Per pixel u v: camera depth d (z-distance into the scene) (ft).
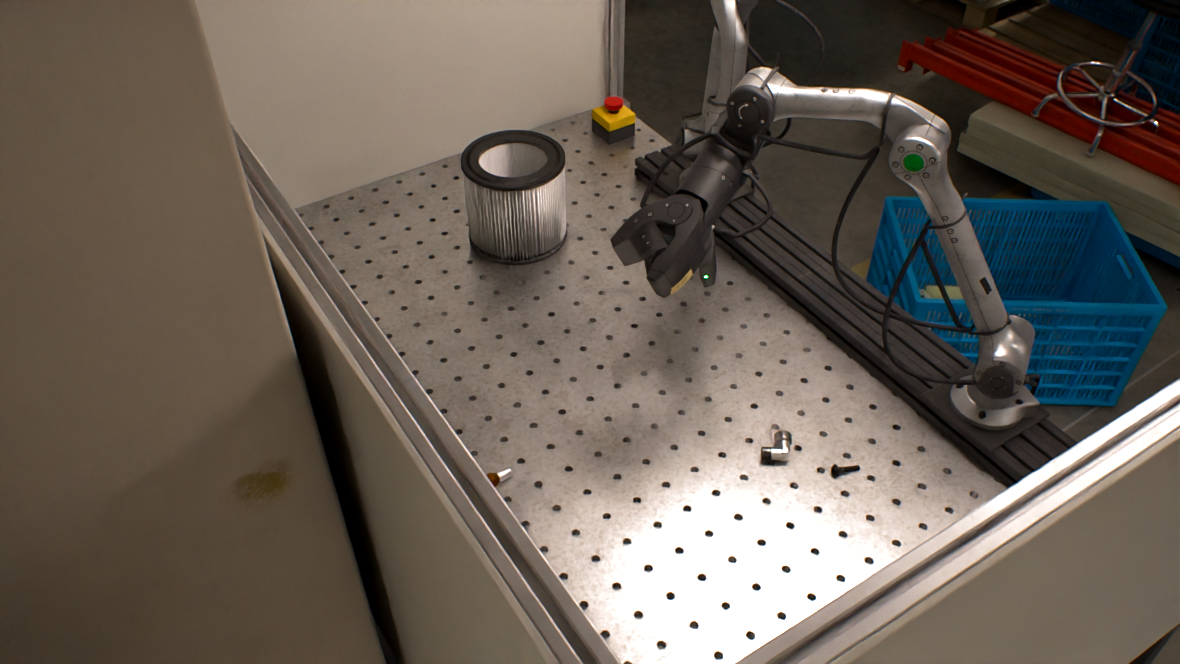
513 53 6.605
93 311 2.129
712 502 4.678
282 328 2.449
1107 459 2.221
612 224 6.256
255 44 5.606
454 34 6.274
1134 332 8.481
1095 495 2.151
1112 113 10.425
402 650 3.791
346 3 5.760
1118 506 2.328
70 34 1.789
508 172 6.132
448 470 2.204
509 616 1.990
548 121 7.114
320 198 6.439
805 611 4.257
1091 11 13.374
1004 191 11.296
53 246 1.996
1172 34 11.088
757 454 4.891
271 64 5.727
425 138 6.616
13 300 2.012
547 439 4.964
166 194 2.071
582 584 4.356
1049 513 2.116
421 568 2.686
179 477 2.533
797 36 14.056
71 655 2.674
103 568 2.562
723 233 5.012
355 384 2.478
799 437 4.970
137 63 1.885
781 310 5.663
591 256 6.023
